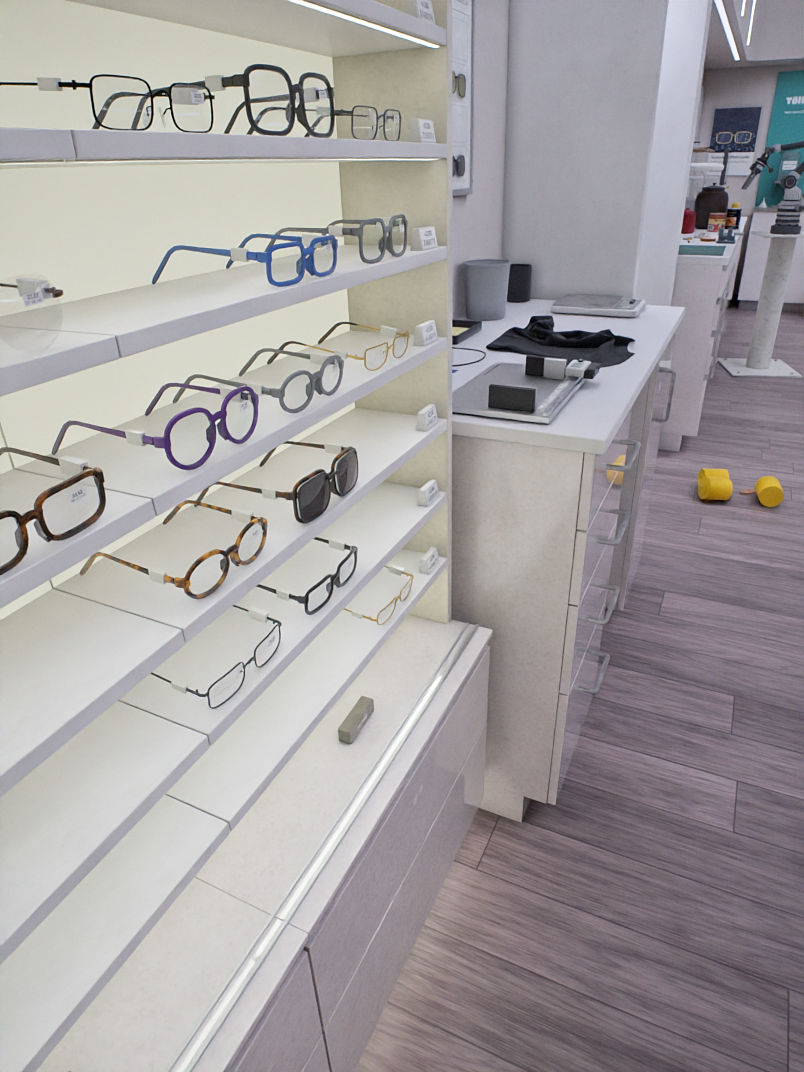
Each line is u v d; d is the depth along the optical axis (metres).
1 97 0.497
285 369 0.824
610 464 1.132
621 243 1.885
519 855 1.393
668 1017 1.110
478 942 1.235
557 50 1.743
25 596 0.600
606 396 1.167
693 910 1.274
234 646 0.736
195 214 0.697
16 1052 0.495
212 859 0.794
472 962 1.203
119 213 0.613
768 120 6.031
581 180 1.857
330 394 0.720
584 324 1.698
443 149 0.833
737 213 3.997
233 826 0.687
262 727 0.794
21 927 0.463
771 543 2.495
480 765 1.300
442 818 1.124
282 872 0.777
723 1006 1.121
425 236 0.855
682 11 2.388
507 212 1.980
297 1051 0.755
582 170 1.845
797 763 1.579
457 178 1.621
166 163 0.599
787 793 1.504
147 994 0.660
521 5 1.731
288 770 0.912
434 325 0.933
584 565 1.123
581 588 1.141
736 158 6.252
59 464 0.487
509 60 1.800
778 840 1.400
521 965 1.196
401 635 1.170
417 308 0.956
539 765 1.355
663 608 2.152
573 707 1.352
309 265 0.645
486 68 1.688
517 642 1.240
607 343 1.422
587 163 1.832
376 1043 1.091
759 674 1.860
